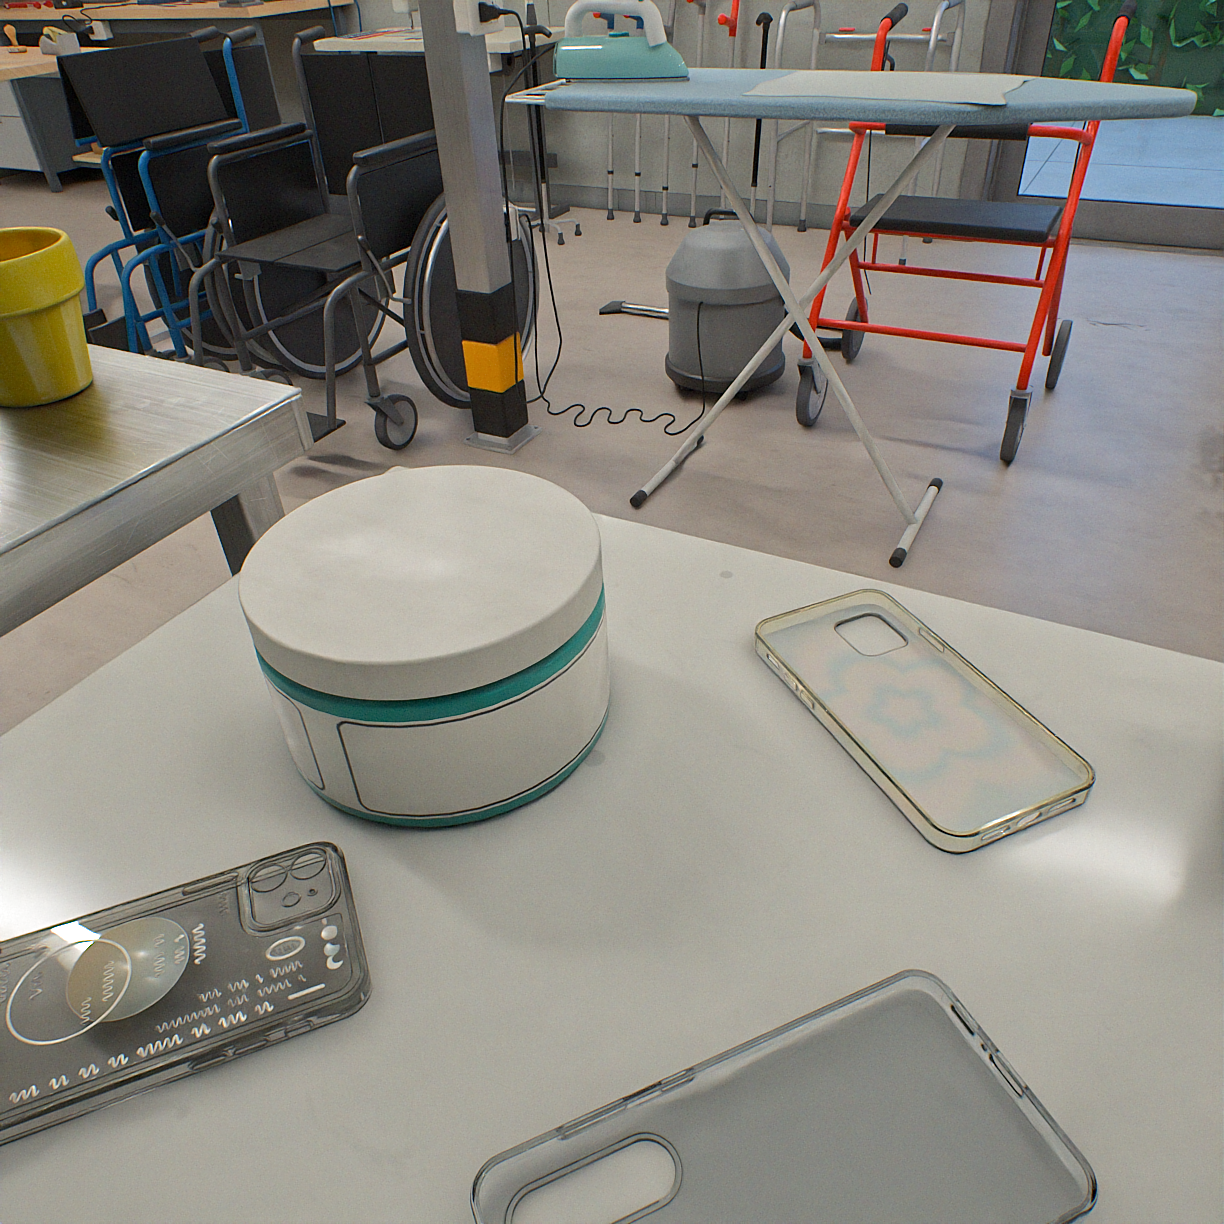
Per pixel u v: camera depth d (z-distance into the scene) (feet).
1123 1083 0.961
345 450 8.491
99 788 1.364
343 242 8.008
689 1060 1.001
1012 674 1.471
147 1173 0.934
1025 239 7.062
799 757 1.349
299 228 8.457
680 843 1.234
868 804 1.273
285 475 8.153
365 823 1.287
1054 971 1.064
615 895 1.174
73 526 1.712
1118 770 1.301
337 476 8.093
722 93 5.623
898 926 1.119
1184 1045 0.989
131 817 1.316
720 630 1.595
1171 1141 0.914
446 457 8.286
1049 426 8.226
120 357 2.316
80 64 7.667
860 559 6.702
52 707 1.514
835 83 5.713
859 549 6.806
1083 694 1.427
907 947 1.096
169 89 8.320
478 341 7.852
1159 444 7.869
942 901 1.144
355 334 9.901
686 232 13.727
